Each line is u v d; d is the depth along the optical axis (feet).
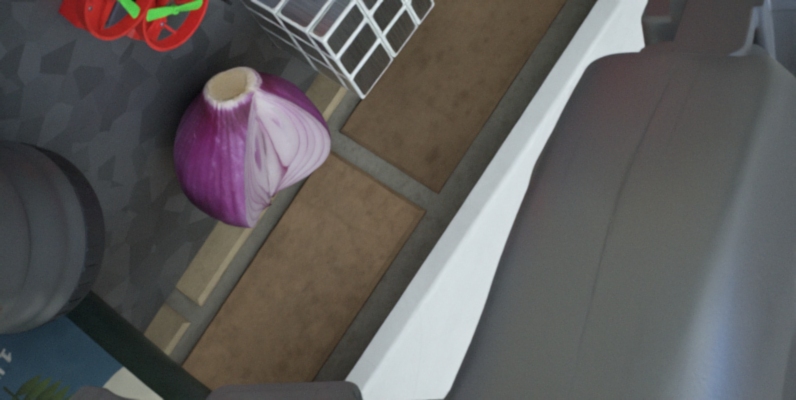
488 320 0.531
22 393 1.770
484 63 2.167
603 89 0.600
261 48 2.084
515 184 1.989
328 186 2.196
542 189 0.558
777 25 0.684
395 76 2.216
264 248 2.202
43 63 1.716
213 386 2.159
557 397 0.487
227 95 1.866
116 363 1.757
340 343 2.118
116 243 2.034
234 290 2.198
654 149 0.549
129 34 1.772
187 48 1.939
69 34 1.728
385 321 1.964
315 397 0.611
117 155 1.932
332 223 2.173
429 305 1.965
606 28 1.987
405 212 2.135
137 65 1.869
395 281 2.118
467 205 1.975
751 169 0.530
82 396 0.651
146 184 2.022
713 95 0.571
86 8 1.633
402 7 1.984
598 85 0.605
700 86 0.579
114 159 1.931
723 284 0.495
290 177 2.049
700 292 0.492
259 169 1.976
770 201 0.531
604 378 0.485
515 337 0.513
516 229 0.553
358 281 2.127
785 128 0.563
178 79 1.958
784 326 0.515
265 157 1.998
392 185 2.170
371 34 1.954
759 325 0.501
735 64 0.590
